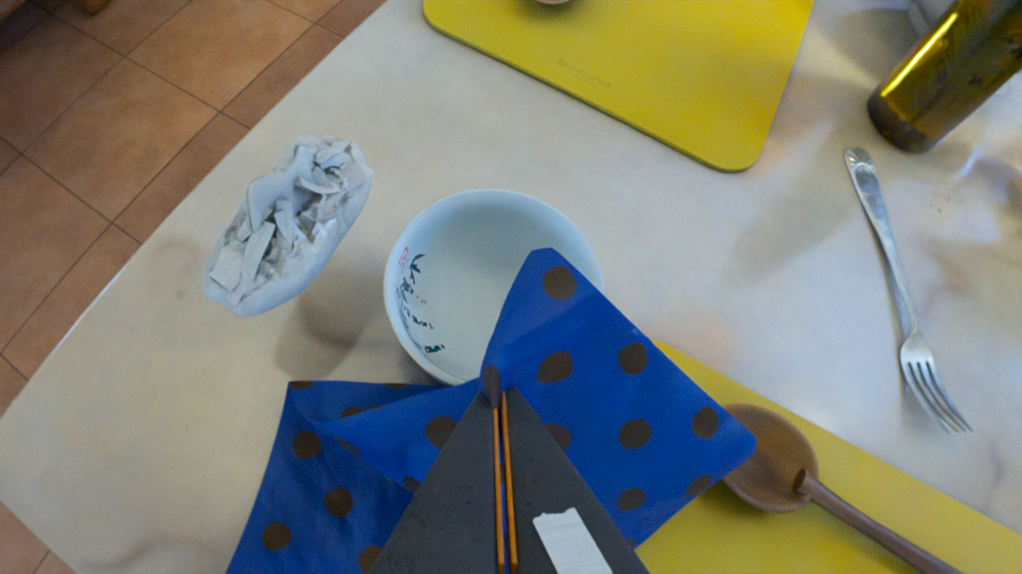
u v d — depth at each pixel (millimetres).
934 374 301
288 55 1552
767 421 263
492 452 154
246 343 266
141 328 262
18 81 1418
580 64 361
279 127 320
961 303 328
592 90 353
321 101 331
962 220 358
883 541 245
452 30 361
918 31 437
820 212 342
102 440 238
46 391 242
